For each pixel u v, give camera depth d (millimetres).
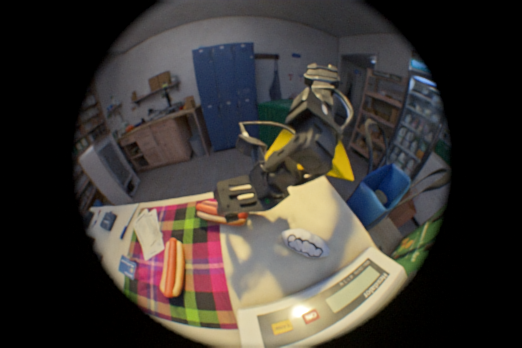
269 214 265
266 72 1809
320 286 107
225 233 227
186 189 1395
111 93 857
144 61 934
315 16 894
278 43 1484
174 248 159
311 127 118
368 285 67
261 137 2009
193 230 225
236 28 1165
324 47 1601
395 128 863
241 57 1250
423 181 519
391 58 687
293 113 142
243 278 152
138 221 211
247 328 54
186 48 1146
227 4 657
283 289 132
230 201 142
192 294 109
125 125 1312
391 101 886
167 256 145
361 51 1148
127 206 243
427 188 89
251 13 973
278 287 136
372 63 2129
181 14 564
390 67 801
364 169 1536
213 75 1307
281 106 1399
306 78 256
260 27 1229
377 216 202
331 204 270
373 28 554
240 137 209
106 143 751
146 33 544
